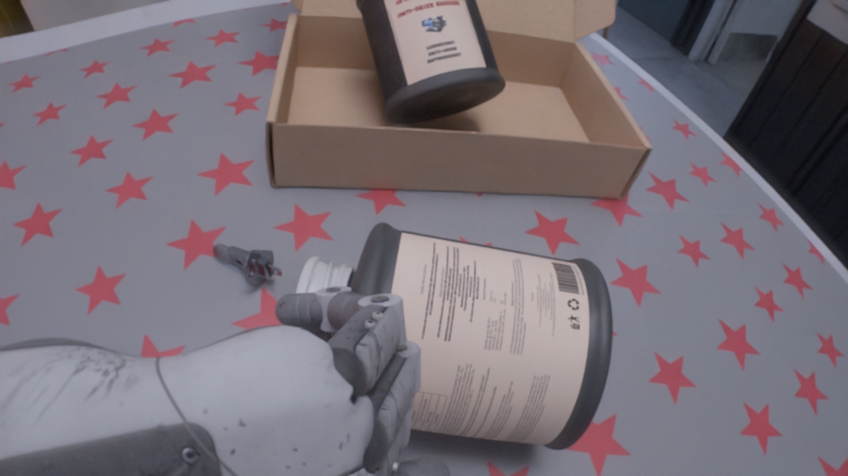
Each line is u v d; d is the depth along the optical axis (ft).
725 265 1.149
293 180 1.052
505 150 1.061
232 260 0.897
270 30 1.515
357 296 0.478
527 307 0.609
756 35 8.740
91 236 0.889
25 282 0.785
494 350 0.587
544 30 1.390
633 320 0.987
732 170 1.454
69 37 1.387
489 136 1.026
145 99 1.196
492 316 0.597
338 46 1.344
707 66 8.627
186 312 0.830
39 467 0.198
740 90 8.313
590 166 1.127
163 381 0.263
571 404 0.597
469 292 0.609
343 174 1.058
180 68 1.310
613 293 1.027
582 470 0.761
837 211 2.926
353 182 1.080
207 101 1.224
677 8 8.542
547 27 1.389
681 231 1.201
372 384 0.360
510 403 0.595
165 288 0.851
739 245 1.212
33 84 1.178
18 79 1.184
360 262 0.628
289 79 1.178
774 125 3.221
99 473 0.215
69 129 1.078
